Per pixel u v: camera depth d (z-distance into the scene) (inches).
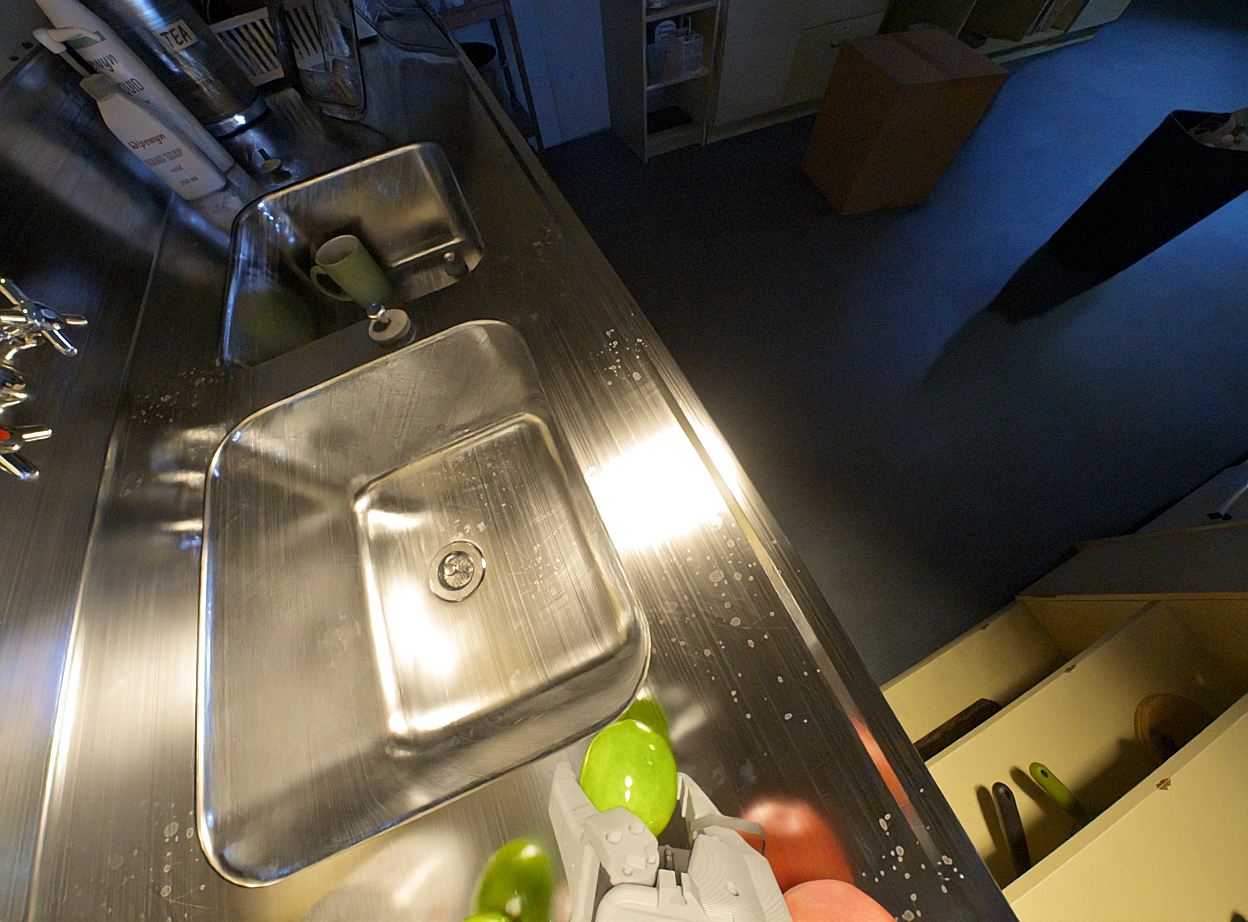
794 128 80.74
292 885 7.42
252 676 10.55
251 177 20.26
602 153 80.75
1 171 12.48
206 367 14.04
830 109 61.91
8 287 9.89
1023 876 14.65
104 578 10.64
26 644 9.02
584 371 12.48
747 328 57.07
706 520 10.20
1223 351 50.19
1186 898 13.43
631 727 7.09
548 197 16.46
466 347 14.80
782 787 7.67
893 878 6.88
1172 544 30.54
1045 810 21.59
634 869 4.07
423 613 16.20
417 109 22.01
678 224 68.42
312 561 14.59
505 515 17.82
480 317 13.87
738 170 74.78
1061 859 14.49
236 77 21.93
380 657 15.31
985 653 35.40
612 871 4.01
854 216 66.77
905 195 65.18
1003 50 87.37
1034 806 21.73
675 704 8.48
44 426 9.54
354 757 12.28
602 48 71.55
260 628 11.42
